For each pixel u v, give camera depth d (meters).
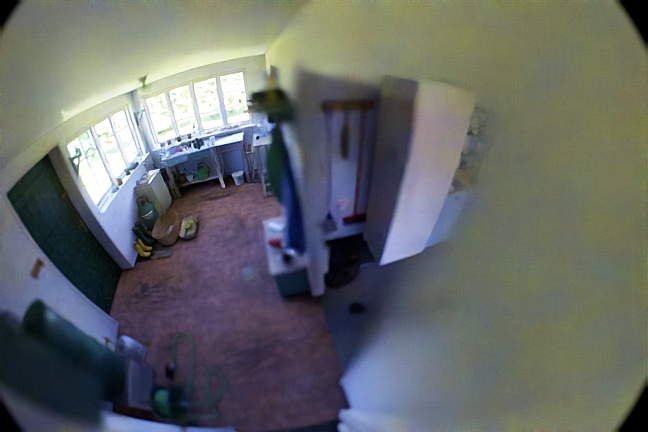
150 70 1.043
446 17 0.124
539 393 0.073
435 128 1.341
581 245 0.068
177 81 2.607
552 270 0.094
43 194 0.895
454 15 0.114
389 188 1.822
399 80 0.276
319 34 0.454
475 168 0.155
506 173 0.132
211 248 2.605
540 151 0.095
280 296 2.109
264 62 2.895
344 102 1.540
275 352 1.654
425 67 0.173
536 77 0.075
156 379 1.261
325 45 0.439
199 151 3.109
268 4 0.370
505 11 0.067
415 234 2.130
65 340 0.507
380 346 0.491
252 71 2.940
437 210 1.979
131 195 2.520
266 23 0.607
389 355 0.438
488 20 0.087
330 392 1.373
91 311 1.230
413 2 0.149
